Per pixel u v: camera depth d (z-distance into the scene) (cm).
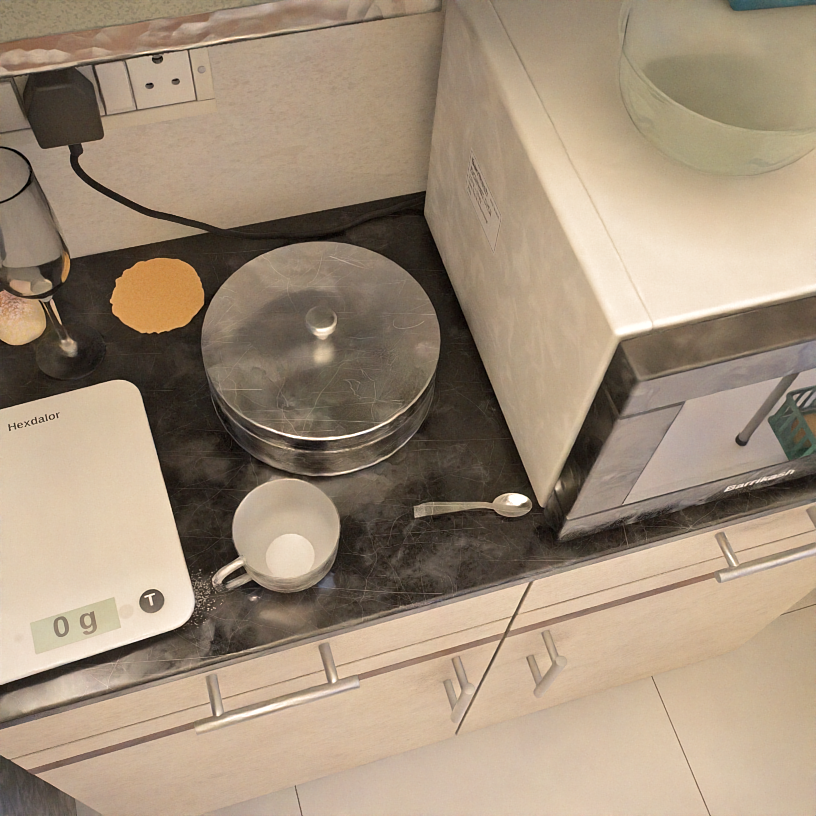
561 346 63.8
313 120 82.3
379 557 75.2
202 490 77.1
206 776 114.6
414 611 74.2
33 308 82.6
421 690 109.0
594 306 57.1
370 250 81.4
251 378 74.4
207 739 98.8
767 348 55.3
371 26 75.7
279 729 104.6
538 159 61.2
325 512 73.4
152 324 84.3
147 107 72.2
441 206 83.9
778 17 69.3
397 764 149.9
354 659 88.9
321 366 75.3
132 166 80.7
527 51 66.0
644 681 158.5
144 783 107.8
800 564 111.3
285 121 81.5
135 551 72.4
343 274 79.8
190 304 85.5
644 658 134.2
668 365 54.3
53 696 68.7
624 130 62.9
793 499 79.9
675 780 151.1
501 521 77.3
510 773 150.2
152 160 80.8
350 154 87.1
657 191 60.4
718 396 61.1
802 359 57.9
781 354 56.3
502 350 76.5
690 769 152.1
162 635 71.3
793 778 152.3
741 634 141.1
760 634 163.5
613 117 63.4
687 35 67.8
